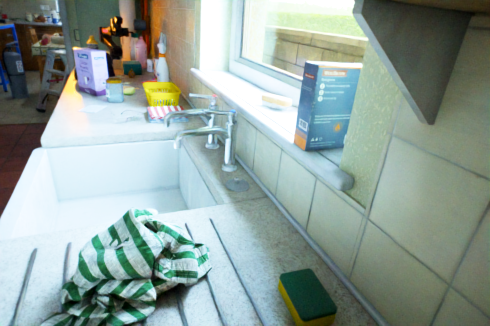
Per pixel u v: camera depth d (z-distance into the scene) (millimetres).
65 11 3210
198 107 1460
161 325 467
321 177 621
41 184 958
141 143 1188
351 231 552
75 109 1366
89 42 2366
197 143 1131
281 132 719
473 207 355
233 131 906
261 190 864
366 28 295
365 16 284
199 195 1022
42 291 503
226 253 623
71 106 1400
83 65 1566
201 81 1269
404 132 431
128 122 1272
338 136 644
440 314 406
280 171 777
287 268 599
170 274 503
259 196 834
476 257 357
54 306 480
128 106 1474
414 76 341
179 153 1268
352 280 562
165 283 498
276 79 1041
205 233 674
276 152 787
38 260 562
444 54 346
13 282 515
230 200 804
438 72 354
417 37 319
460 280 377
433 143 392
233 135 911
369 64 487
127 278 459
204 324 475
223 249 633
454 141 368
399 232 455
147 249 460
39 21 5789
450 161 374
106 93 1488
